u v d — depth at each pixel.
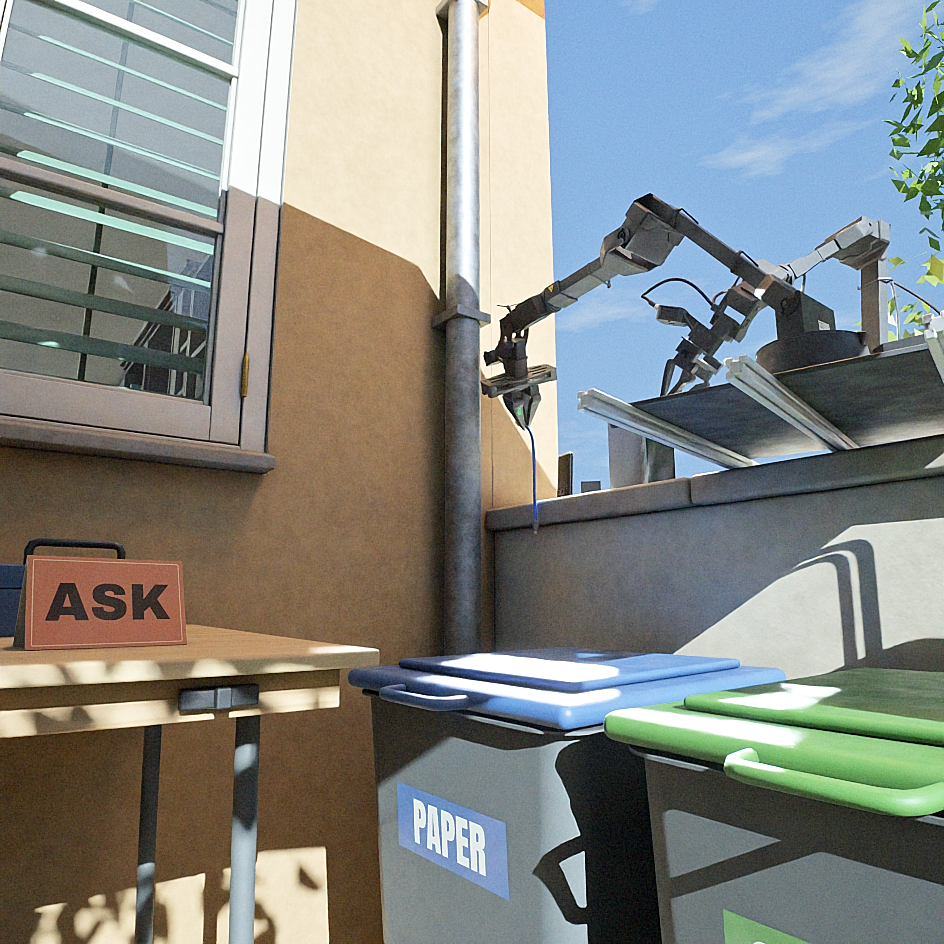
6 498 0.910
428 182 1.463
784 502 0.924
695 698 0.553
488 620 1.392
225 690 0.496
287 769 1.095
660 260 1.032
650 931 0.660
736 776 0.410
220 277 1.164
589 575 1.200
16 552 0.908
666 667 0.780
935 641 0.756
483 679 0.770
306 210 1.267
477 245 1.405
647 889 0.662
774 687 0.600
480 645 1.268
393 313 1.356
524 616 1.326
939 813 0.360
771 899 0.441
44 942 0.857
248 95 1.237
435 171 1.480
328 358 1.252
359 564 1.231
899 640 0.787
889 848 0.383
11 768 0.867
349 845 1.140
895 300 1.161
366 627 1.221
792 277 1.108
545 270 1.653
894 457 0.791
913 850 0.373
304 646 0.592
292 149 1.266
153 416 1.058
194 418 1.097
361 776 1.172
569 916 0.607
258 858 1.045
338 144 1.332
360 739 1.182
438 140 1.499
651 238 0.995
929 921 0.362
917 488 0.789
